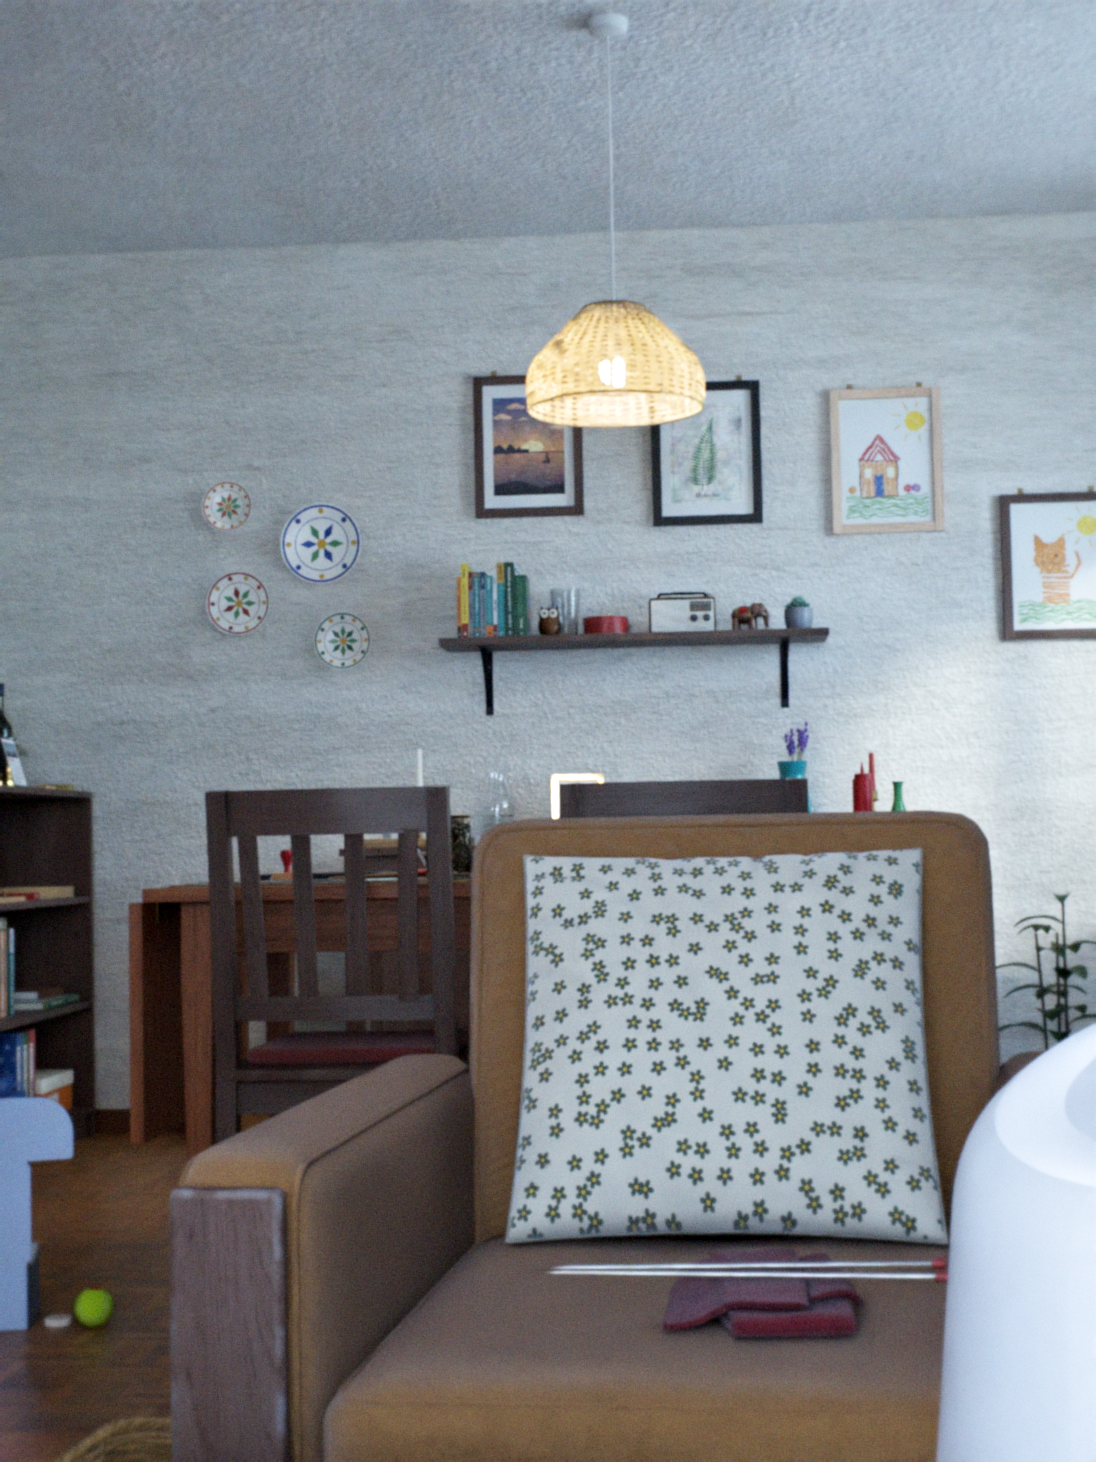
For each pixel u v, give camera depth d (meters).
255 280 6.236
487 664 6.019
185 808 6.167
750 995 2.046
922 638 6.023
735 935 2.088
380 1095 1.949
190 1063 3.710
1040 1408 0.319
